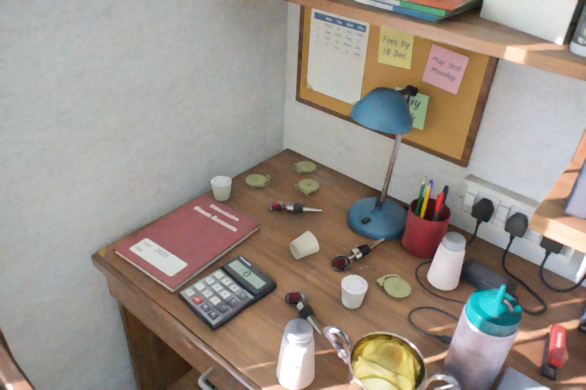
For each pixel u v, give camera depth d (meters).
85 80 0.798
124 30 0.816
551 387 0.744
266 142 1.255
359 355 0.696
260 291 0.851
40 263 0.871
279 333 0.798
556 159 0.869
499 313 0.652
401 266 0.948
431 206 0.989
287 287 0.884
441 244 0.879
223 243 0.951
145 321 0.914
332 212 1.079
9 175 0.763
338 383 0.729
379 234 1.001
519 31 0.673
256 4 1.030
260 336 0.791
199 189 1.125
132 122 0.904
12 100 0.721
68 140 0.817
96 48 0.790
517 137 0.897
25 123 0.749
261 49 1.099
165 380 1.256
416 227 0.939
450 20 0.700
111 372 1.142
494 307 0.656
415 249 0.964
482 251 0.999
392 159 0.979
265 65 1.131
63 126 0.800
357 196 1.136
